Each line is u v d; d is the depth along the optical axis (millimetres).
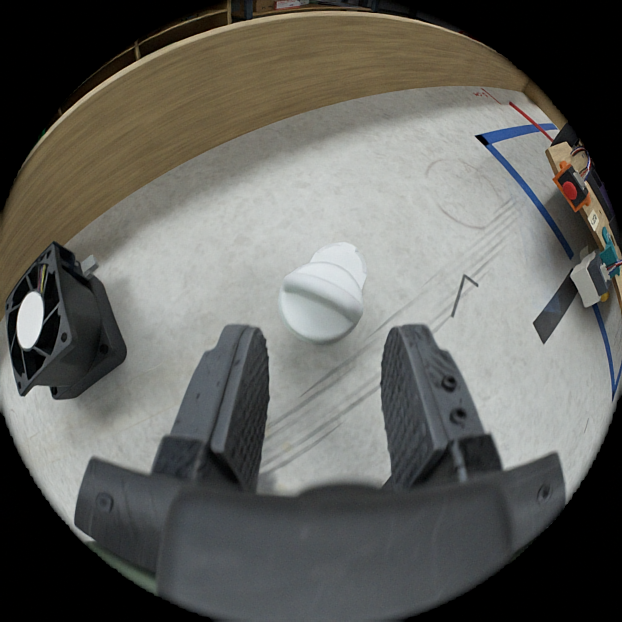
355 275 158
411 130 199
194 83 124
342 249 162
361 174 181
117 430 132
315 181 178
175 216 167
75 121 89
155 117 131
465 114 215
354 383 146
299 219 169
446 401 59
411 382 70
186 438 52
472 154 197
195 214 168
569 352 156
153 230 164
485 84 242
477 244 172
